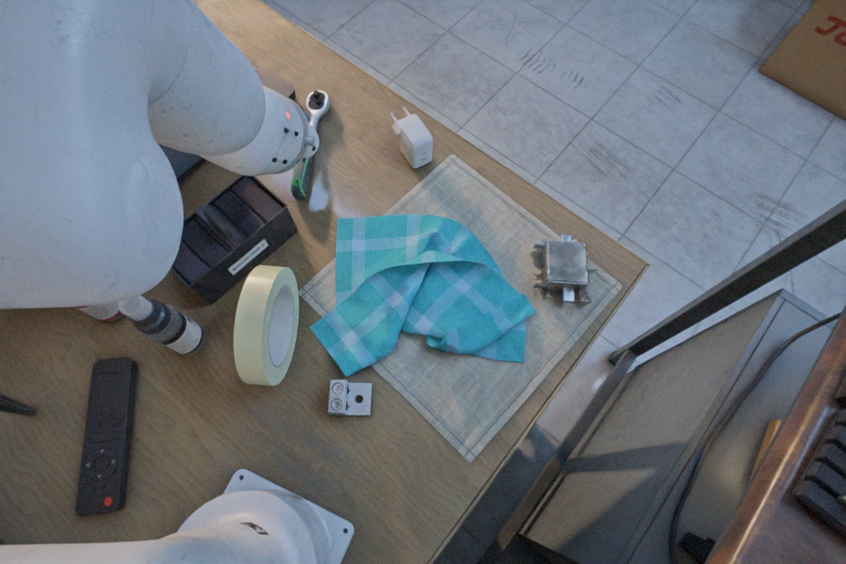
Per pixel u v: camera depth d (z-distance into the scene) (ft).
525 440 4.021
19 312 1.808
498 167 2.058
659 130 5.218
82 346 1.760
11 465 1.608
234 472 1.603
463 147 2.096
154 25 0.665
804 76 5.244
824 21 4.788
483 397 1.694
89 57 0.568
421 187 2.015
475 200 1.992
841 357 1.164
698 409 2.291
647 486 2.200
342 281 1.851
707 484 2.080
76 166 0.556
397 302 1.758
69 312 1.809
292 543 1.304
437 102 5.351
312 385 1.711
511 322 1.763
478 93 5.401
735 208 4.859
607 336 4.358
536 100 5.366
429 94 5.393
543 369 1.731
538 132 5.203
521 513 3.415
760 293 4.518
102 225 0.573
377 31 5.748
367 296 1.797
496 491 3.875
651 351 4.308
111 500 1.518
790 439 1.106
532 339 1.772
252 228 1.743
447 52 5.627
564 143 5.150
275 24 2.365
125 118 0.620
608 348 4.316
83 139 0.565
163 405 1.683
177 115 0.854
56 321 1.795
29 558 0.758
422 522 1.549
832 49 4.906
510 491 3.875
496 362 1.741
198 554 0.854
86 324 1.792
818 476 1.019
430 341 1.728
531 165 5.044
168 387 1.706
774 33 5.759
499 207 1.981
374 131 2.126
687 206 4.866
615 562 1.971
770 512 1.030
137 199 0.607
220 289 1.787
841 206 1.957
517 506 3.473
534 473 3.926
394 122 2.145
